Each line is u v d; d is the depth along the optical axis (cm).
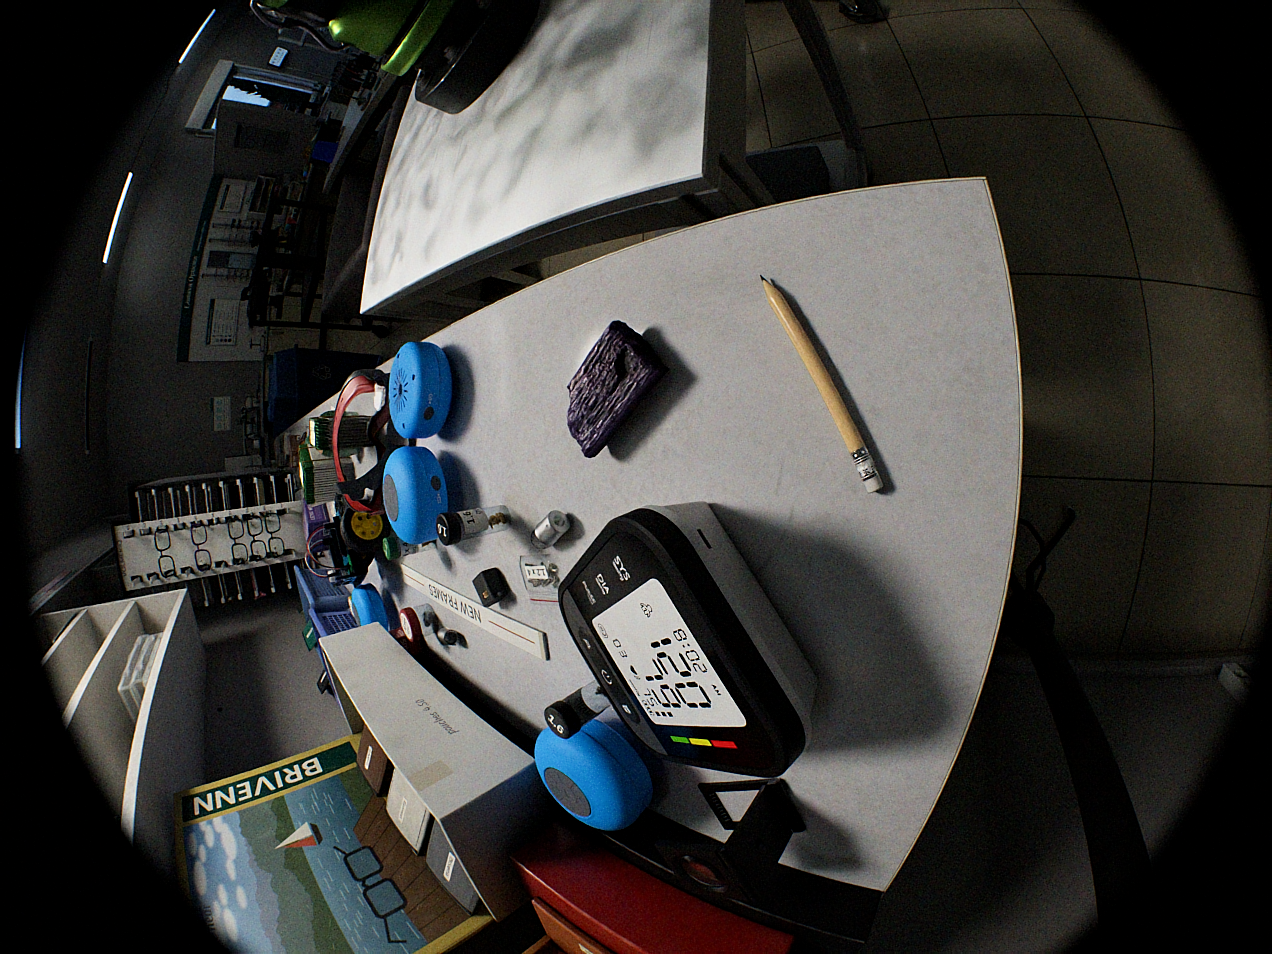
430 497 29.1
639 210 21.0
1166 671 34.3
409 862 22.1
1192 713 22.0
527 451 26.4
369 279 44.7
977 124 56.3
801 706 11.0
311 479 50.2
